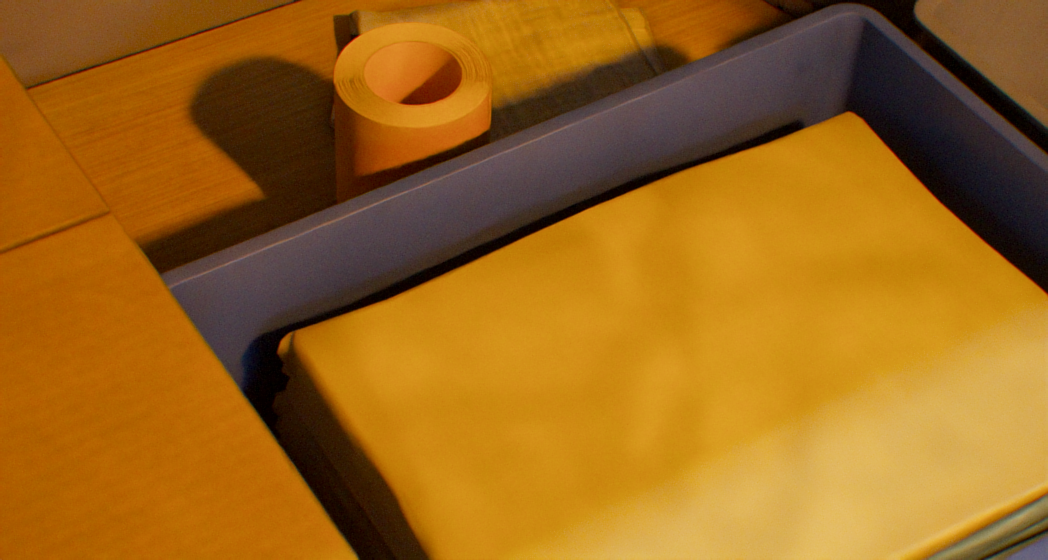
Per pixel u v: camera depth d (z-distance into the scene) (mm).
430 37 988
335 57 1152
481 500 803
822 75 1017
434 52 987
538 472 815
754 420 844
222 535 573
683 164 995
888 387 859
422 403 837
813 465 828
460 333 868
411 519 799
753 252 911
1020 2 1047
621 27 1168
